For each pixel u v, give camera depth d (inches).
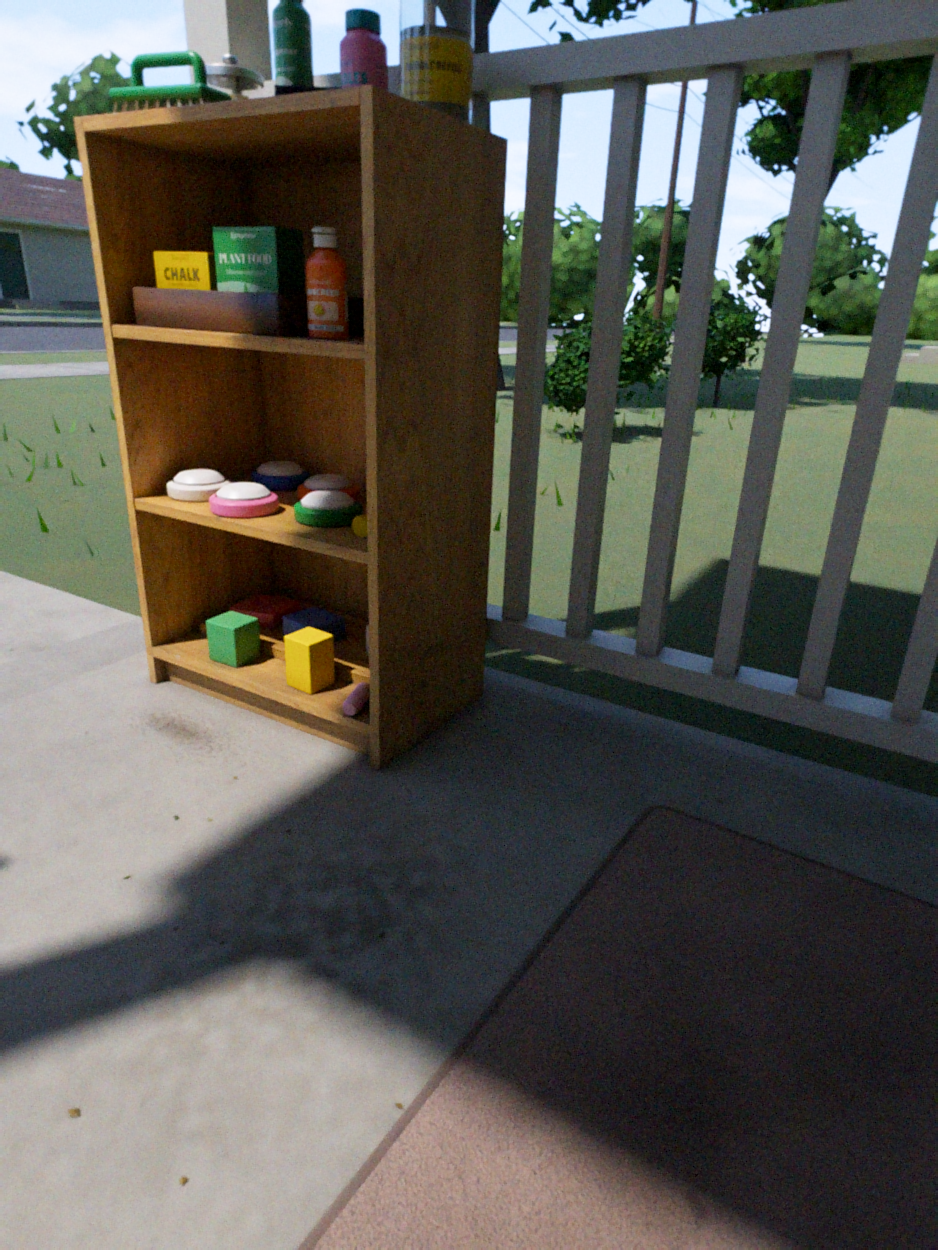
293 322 39.74
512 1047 27.08
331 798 40.40
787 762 45.46
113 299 43.29
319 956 30.69
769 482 40.07
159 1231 21.65
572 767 44.03
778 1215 22.48
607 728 48.31
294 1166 23.33
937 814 41.27
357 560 39.32
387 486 37.87
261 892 33.85
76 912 32.42
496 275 41.95
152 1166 23.21
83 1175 22.94
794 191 35.59
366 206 33.03
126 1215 22.00
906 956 31.74
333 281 37.52
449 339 39.57
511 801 40.76
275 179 47.98
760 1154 24.05
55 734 45.25
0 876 34.25
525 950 31.37
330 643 45.52
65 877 34.32
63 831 37.21
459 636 47.27
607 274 40.89
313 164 46.29
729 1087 26.05
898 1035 28.24
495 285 42.08
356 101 31.86
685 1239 21.80
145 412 46.45
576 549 46.54
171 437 48.34
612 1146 24.07
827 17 32.78
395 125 32.91
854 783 43.69
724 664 43.92
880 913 33.96
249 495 43.95
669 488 42.54
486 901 33.85
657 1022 28.27
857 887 35.44
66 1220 21.85
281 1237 21.60
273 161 45.90
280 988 29.21
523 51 39.29
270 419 54.04
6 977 29.30
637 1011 28.67
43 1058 26.31
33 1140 23.82
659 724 49.05
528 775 43.09
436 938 31.77
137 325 44.34
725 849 37.54
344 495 43.75
